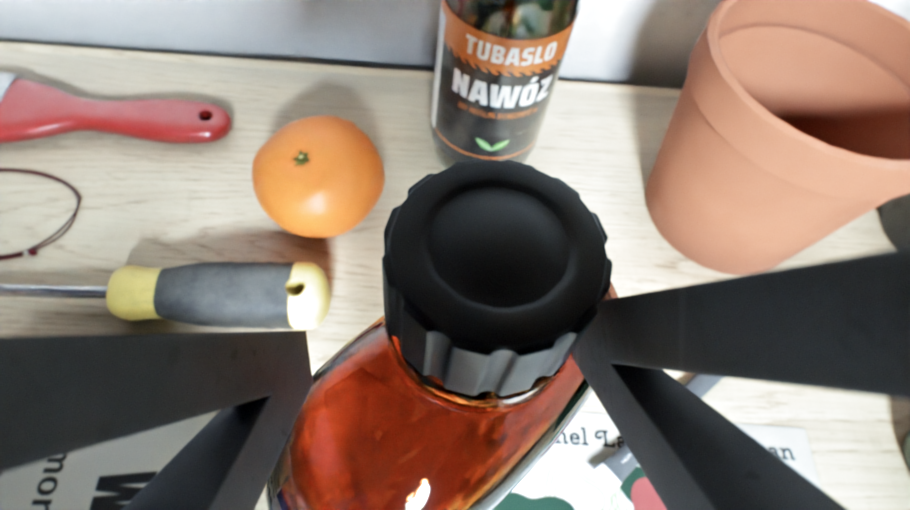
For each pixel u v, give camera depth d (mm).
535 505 260
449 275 74
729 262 324
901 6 385
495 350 71
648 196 354
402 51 416
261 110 371
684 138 295
